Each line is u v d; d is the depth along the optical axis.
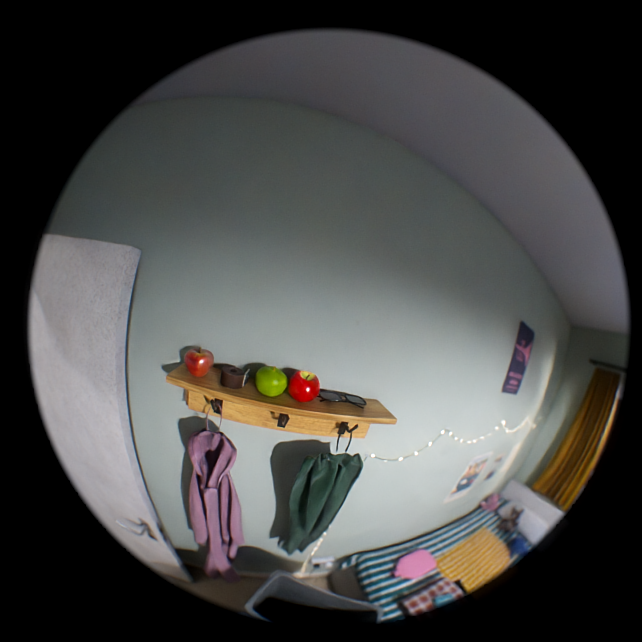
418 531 0.908
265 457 0.552
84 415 0.246
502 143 0.303
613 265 0.287
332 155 0.479
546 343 0.963
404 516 0.800
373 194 0.526
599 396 0.644
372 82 0.283
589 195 0.192
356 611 0.268
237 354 0.498
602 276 0.410
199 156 0.385
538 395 1.047
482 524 0.874
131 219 0.361
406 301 0.593
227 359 0.493
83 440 0.241
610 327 0.641
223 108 0.359
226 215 0.442
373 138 0.497
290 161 0.456
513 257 0.729
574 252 0.482
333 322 0.548
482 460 0.906
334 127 0.463
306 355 0.542
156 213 0.384
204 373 0.398
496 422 0.863
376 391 0.609
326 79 0.296
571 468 0.664
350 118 0.456
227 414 0.446
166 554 0.327
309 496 0.482
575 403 0.958
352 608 0.280
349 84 0.306
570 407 1.005
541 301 0.867
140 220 0.372
